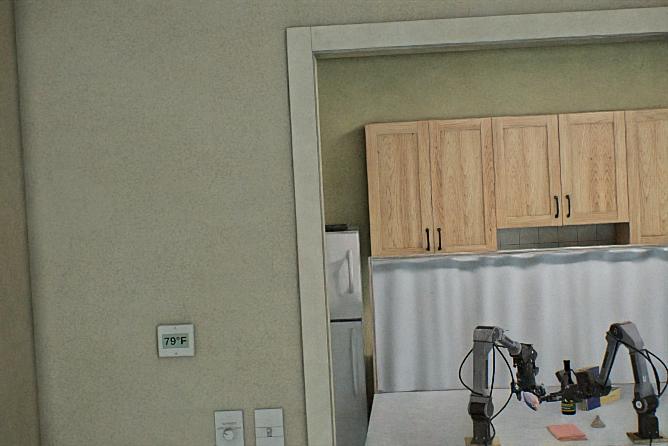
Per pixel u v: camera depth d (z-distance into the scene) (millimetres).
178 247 2539
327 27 2492
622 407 4345
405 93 5736
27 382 2492
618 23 2467
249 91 2518
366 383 5488
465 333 4911
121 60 2527
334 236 5066
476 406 3841
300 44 2496
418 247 5440
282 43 2511
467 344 4912
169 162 2532
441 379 4911
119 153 2535
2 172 2394
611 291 4838
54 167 2542
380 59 5734
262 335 2539
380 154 5430
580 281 4838
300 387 2540
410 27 2485
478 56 5714
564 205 5397
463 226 5428
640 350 3808
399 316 4912
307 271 2515
